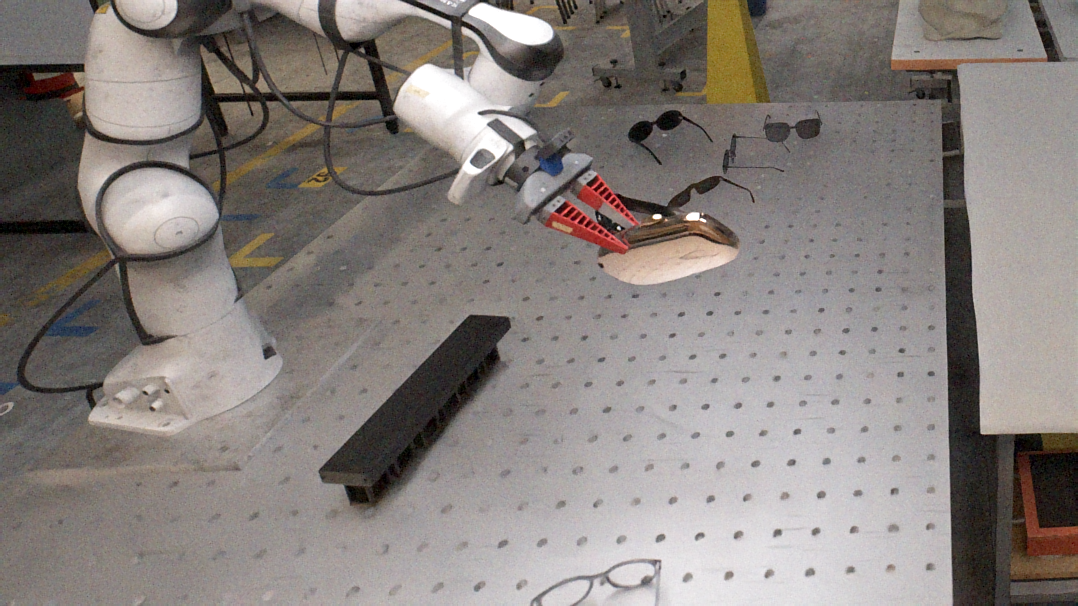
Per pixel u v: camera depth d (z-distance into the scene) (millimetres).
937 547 968
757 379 1222
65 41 2371
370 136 3639
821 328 1328
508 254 1517
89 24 2356
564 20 5093
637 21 3982
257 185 3235
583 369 1240
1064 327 1397
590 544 970
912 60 2627
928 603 905
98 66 999
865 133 1991
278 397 1169
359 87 4152
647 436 1121
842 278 1452
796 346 1289
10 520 996
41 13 2338
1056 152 1993
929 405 1175
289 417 1144
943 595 913
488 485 1046
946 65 2638
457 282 1442
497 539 975
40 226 2603
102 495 1030
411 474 1061
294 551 960
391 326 1329
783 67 4426
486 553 958
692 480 1054
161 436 1103
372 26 1049
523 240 1559
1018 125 2133
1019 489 1670
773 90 4134
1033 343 1359
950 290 2630
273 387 1187
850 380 1220
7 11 2332
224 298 1138
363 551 960
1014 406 1229
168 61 1035
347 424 1138
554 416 1153
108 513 1006
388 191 1028
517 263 1491
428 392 1097
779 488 1043
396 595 911
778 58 4552
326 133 1051
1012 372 1293
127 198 1010
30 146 3258
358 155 3472
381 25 1054
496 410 1163
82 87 3301
